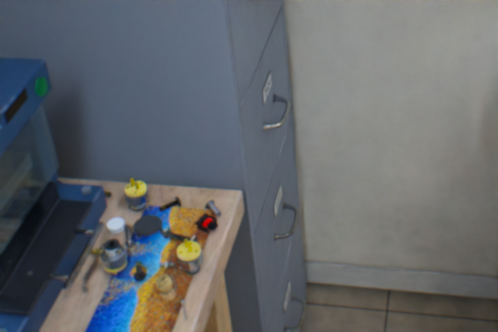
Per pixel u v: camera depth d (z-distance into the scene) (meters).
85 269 1.373
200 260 1.332
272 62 1.880
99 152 1.694
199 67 1.543
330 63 2.123
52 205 1.410
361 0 2.017
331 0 2.031
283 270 2.097
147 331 1.249
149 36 1.528
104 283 1.343
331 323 2.380
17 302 1.237
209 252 1.388
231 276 1.807
